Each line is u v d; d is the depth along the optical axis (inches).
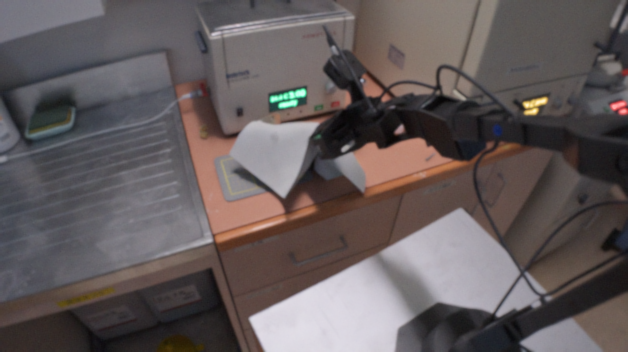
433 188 32.98
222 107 29.47
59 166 29.00
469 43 25.67
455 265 24.75
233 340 45.73
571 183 41.91
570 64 29.91
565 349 19.99
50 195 26.67
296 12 27.93
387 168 29.84
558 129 9.95
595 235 66.02
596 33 28.47
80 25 30.43
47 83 31.67
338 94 33.40
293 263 29.87
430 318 21.57
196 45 36.88
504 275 24.12
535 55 26.91
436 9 27.27
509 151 32.54
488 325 15.80
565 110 35.16
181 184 28.04
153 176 28.51
